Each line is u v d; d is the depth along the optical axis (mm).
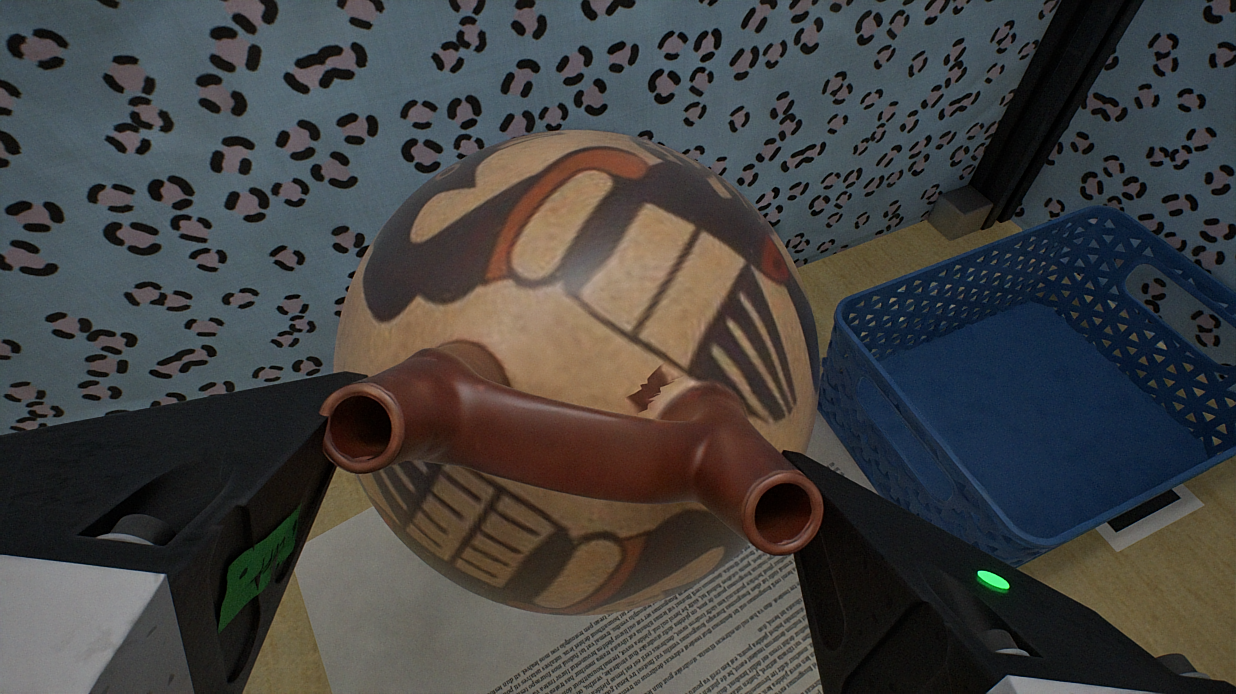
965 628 79
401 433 95
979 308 591
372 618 446
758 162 494
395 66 328
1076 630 85
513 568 151
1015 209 645
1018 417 513
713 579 452
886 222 636
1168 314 545
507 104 369
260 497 73
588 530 143
